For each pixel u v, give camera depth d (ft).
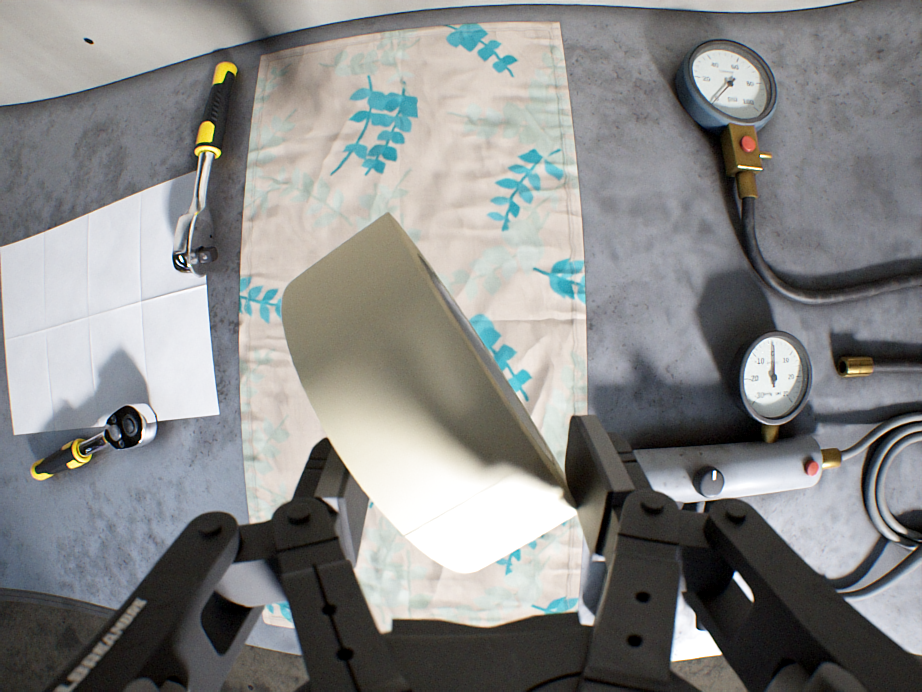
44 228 1.305
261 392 1.183
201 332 1.209
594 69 1.093
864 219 0.998
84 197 1.282
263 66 1.202
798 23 1.021
